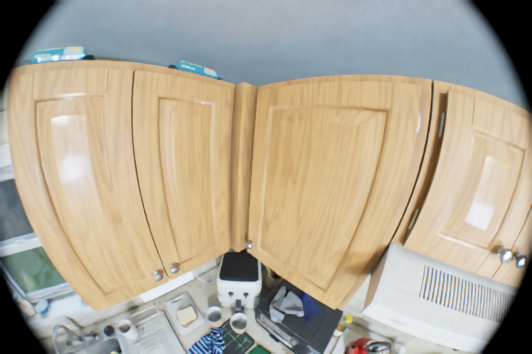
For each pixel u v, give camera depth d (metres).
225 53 0.416
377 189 0.270
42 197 0.122
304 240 0.428
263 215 0.543
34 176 0.103
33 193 0.103
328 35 0.269
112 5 0.099
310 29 0.261
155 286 0.386
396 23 0.148
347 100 0.276
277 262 0.532
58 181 0.152
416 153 0.215
